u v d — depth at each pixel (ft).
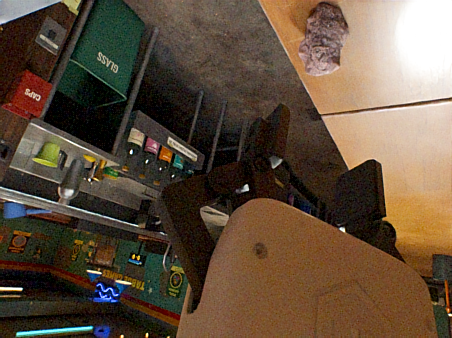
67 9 3.693
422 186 1.754
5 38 4.243
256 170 0.421
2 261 25.392
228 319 0.272
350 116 1.201
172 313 18.609
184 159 5.621
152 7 4.646
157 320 19.068
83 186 5.480
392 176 1.701
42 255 28.008
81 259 26.207
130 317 20.466
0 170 3.096
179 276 19.360
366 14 0.749
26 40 3.458
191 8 4.509
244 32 4.754
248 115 7.322
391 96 1.031
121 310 21.192
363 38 0.820
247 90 6.298
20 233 26.494
